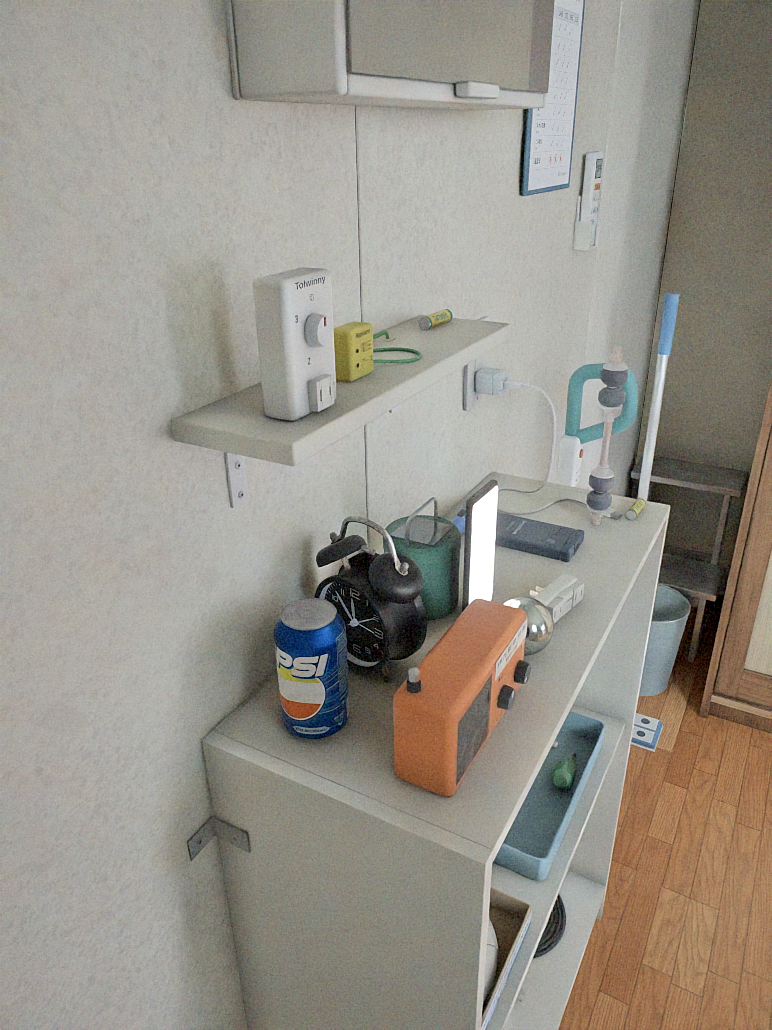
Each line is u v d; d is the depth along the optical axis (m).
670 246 2.113
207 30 0.535
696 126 1.973
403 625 0.732
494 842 0.590
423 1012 0.693
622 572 0.948
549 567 0.962
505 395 1.228
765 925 1.490
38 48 0.431
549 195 1.217
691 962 1.426
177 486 0.603
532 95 0.824
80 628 0.545
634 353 2.053
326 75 0.526
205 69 0.541
